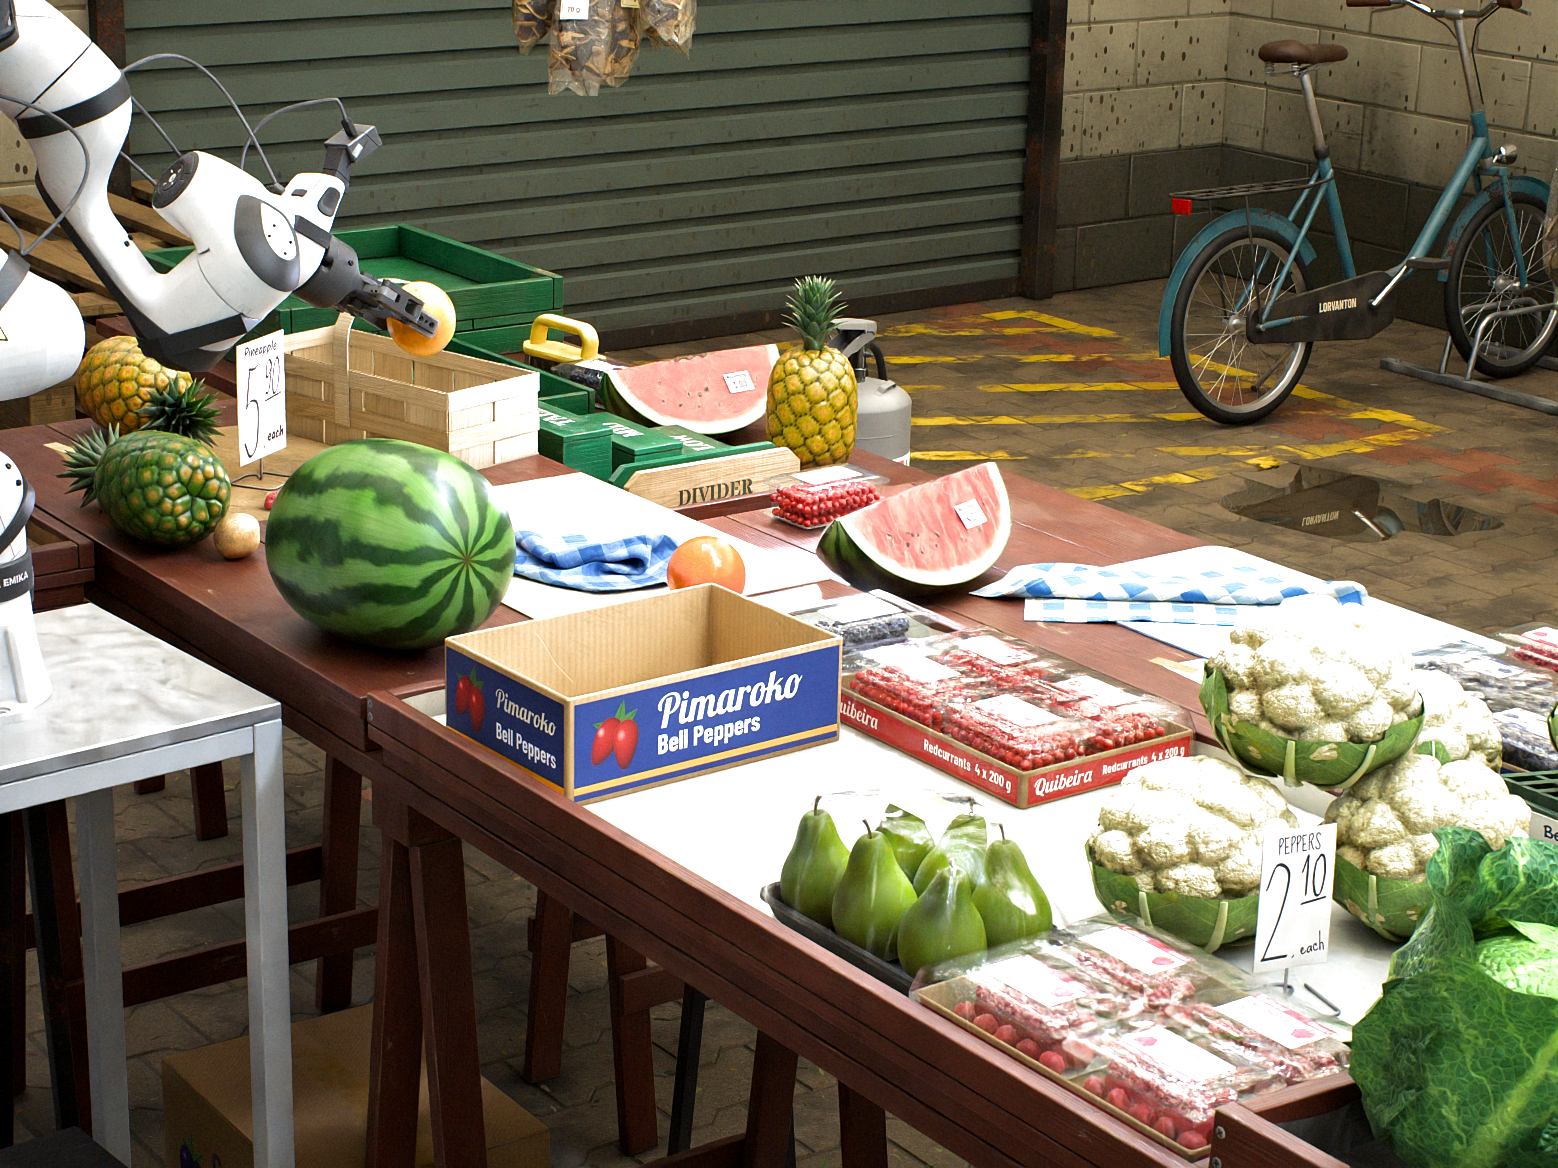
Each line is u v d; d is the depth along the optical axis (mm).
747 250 8278
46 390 5907
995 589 3274
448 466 2785
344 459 2811
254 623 2919
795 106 8247
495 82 7637
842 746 2683
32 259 6242
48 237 6978
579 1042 4060
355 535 2737
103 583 3201
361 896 4516
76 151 2857
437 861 2759
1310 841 2151
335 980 4121
